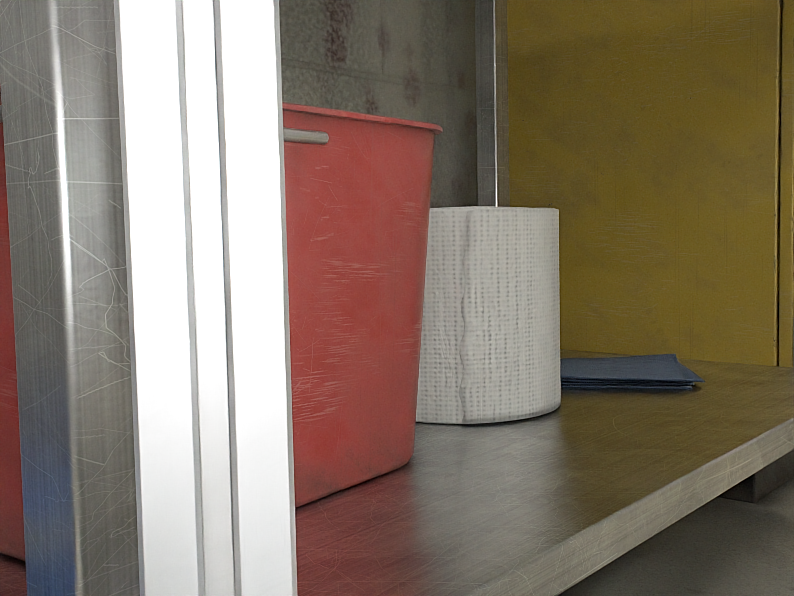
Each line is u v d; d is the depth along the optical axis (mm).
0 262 484
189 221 230
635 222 1305
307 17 1143
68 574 297
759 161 1188
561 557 524
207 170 235
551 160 1386
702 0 1222
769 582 969
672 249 1272
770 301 1191
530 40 1396
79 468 293
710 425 818
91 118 292
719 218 1227
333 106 1182
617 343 1336
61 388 292
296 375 583
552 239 876
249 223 231
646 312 1303
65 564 298
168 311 229
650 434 788
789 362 1183
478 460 713
